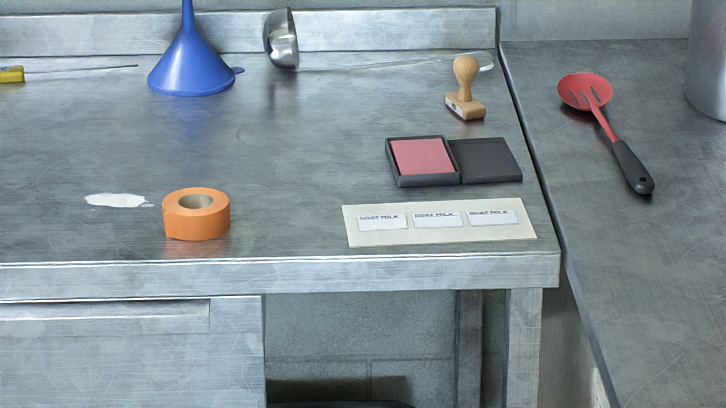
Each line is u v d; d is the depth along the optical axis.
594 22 2.280
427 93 2.127
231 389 1.794
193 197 1.790
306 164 1.929
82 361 1.771
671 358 1.513
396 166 1.907
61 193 1.861
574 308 1.921
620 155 1.891
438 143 1.948
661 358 1.513
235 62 2.232
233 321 1.757
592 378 1.810
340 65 2.220
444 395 2.535
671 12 2.278
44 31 2.238
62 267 1.715
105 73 2.197
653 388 1.467
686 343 1.537
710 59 1.996
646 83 2.128
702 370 1.494
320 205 1.830
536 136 1.975
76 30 2.239
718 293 1.623
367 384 2.525
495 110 2.075
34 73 2.181
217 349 1.771
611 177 1.869
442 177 1.869
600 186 1.848
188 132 2.016
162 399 1.796
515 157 1.945
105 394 1.790
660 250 1.707
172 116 2.062
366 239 1.750
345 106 2.089
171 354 1.772
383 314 2.468
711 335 1.550
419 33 2.260
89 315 1.711
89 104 2.099
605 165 1.899
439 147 1.937
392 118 2.053
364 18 2.247
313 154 1.955
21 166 1.928
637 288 1.633
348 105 2.092
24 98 2.118
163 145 1.981
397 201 1.838
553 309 2.084
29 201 1.843
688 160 1.910
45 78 2.181
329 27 2.251
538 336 1.810
